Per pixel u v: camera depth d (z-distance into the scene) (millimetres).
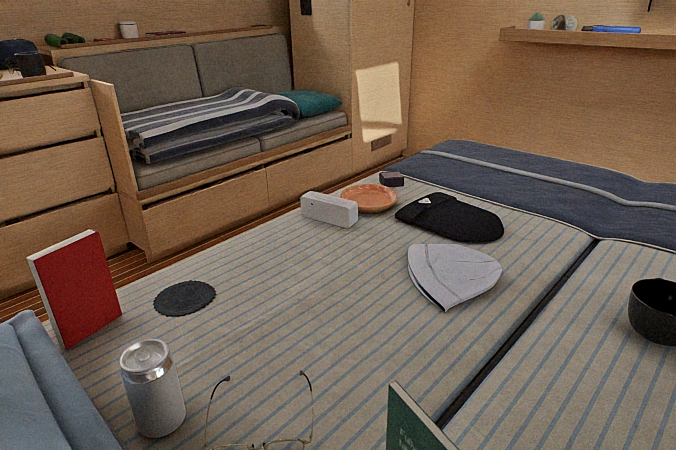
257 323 854
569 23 2287
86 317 818
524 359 766
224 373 744
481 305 887
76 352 795
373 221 1206
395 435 364
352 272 1003
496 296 913
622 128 2368
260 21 2957
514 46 2586
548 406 677
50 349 734
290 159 2518
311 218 1229
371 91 2847
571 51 2404
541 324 845
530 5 2459
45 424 560
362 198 1310
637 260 1015
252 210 2425
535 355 772
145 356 609
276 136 2424
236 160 2267
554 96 2535
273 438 636
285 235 1154
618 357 758
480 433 641
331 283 963
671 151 2262
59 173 1875
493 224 1134
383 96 2949
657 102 2231
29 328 770
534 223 1175
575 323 835
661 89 2203
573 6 2328
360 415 668
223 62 2621
